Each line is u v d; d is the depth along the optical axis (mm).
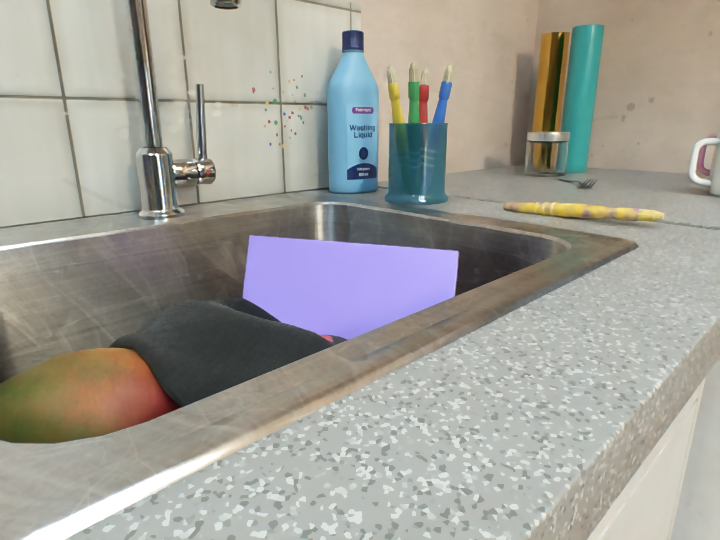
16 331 472
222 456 171
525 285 338
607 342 258
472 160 1163
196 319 425
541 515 146
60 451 172
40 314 484
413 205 683
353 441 179
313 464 168
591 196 753
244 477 162
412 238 617
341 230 706
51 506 145
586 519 178
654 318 289
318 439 181
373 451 174
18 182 548
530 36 1228
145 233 544
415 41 950
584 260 395
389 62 913
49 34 540
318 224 706
